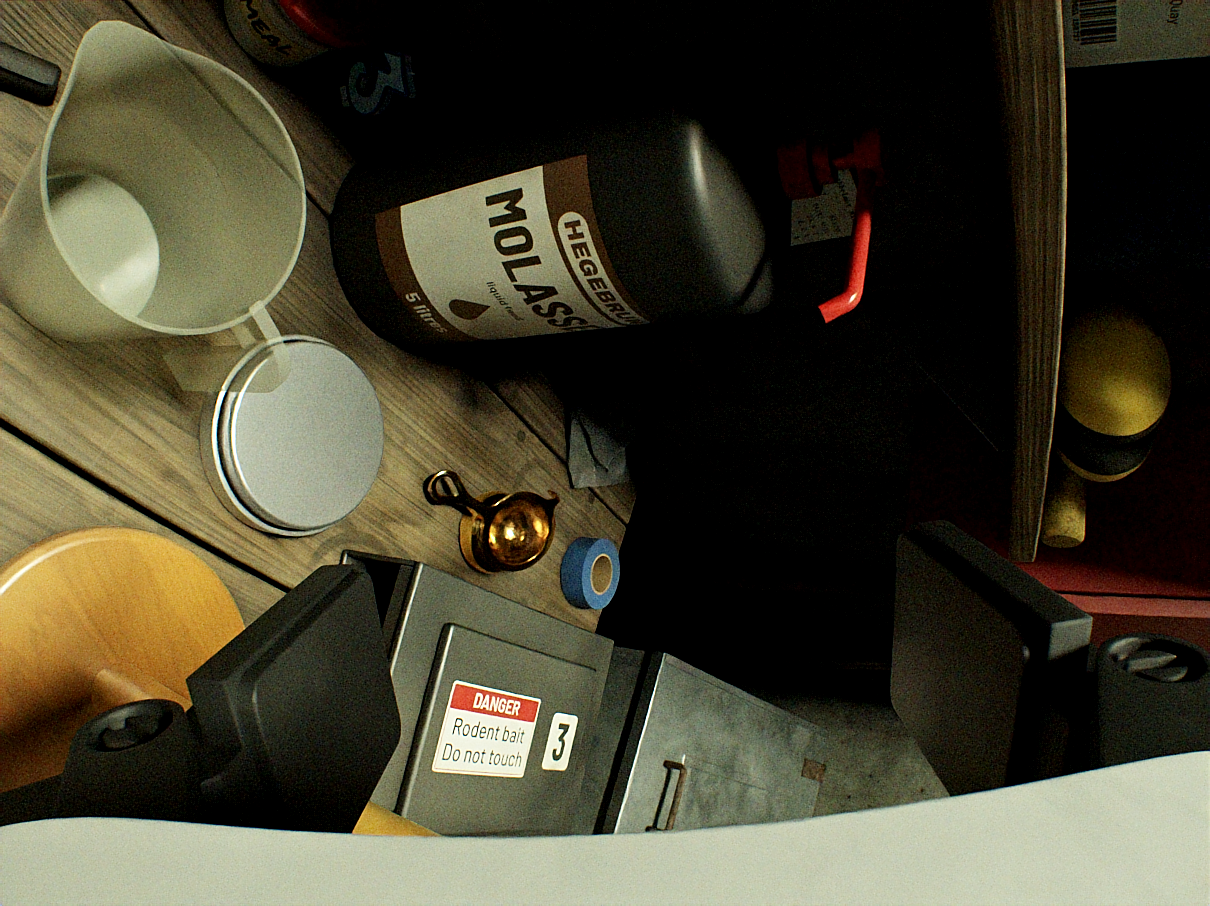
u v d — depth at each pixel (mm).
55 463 297
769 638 1716
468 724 435
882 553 1148
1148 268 323
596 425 695
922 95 444
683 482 1122
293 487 393
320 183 435
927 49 412
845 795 1426
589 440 710
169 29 330
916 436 729
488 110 391
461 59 502
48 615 275
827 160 336
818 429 873
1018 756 64
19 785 253
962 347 554
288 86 406
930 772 1367
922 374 717
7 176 266
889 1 392
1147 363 362
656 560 1500
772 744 1278
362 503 476
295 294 424
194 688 64
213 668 66
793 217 583
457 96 537
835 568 1264
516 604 495
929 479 696
